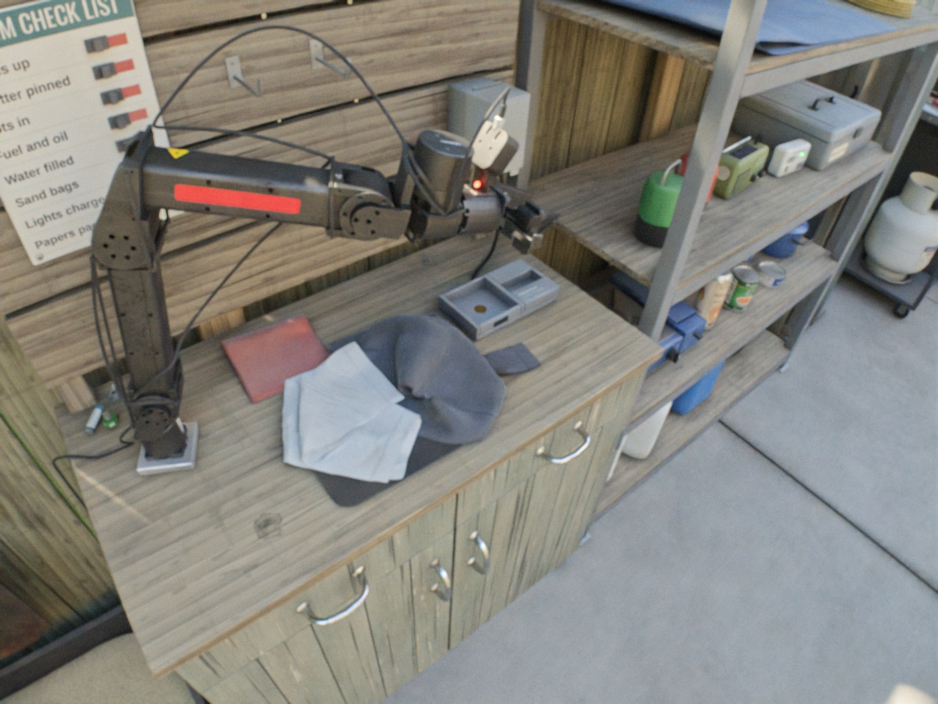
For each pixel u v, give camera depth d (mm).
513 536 1151
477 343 1033
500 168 655
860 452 1942
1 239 658
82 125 644
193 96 717
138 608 669
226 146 785
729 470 1878
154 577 700
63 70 598
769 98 1527
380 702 1346
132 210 541
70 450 829
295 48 765
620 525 1724
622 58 1375
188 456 818
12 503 996
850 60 1013
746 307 1653
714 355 1515
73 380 846
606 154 1445
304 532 759
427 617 1115
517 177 1240
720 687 1385
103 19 595
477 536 1006
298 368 963
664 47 847
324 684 991
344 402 901
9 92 574
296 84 797
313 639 855
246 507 781
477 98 911
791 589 1578
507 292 1085
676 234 976
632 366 1007
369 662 1065
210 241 857
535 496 1096
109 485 791
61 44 582
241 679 787
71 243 713
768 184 1382
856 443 1971
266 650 782
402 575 921
